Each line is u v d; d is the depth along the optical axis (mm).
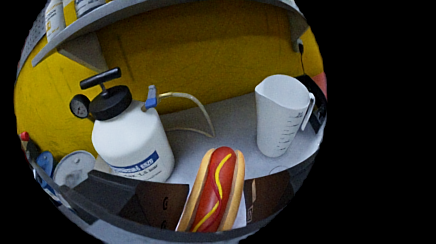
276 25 415
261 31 437
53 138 679
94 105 253
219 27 436
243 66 518
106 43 440
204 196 93
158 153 290
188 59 496
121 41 443
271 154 294
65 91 518
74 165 571
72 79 494
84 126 628
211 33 448
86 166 562
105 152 242
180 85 548
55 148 736
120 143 240
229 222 68
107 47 448
